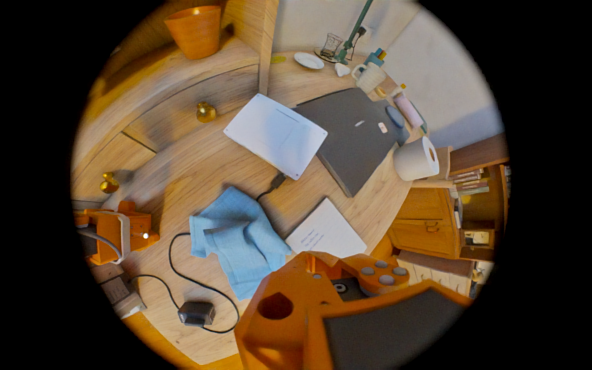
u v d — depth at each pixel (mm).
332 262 72
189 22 57
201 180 178
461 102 304
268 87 248
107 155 78
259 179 201
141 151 129
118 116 70
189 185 171
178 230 151
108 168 88
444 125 467
